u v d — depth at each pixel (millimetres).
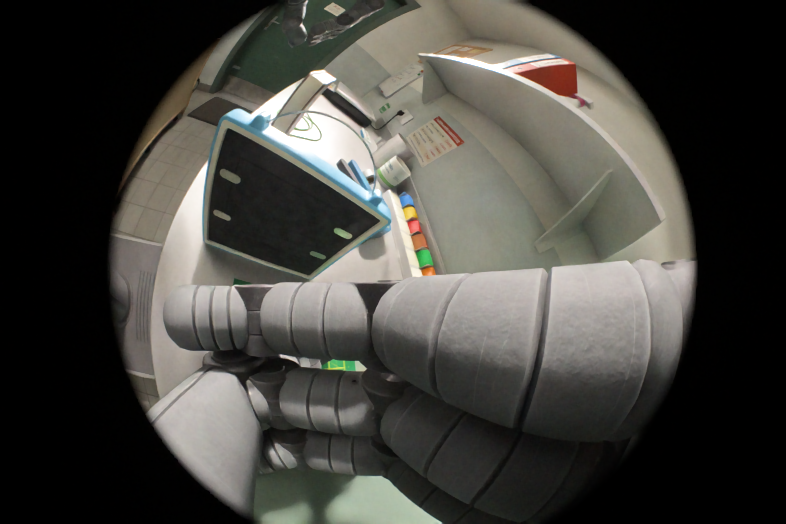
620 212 130
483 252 464
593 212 222
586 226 275
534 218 385
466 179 525
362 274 332
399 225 489
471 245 488
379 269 383
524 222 402
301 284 55
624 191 99
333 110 516
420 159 659
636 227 96
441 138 613
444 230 548
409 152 569
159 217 260
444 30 560
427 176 624
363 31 535
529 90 173
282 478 129
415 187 649
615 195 128
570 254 315
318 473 189
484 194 482
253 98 859
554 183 348
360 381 54
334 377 55
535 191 386
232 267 141
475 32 478
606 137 82
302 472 177
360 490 149
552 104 148
